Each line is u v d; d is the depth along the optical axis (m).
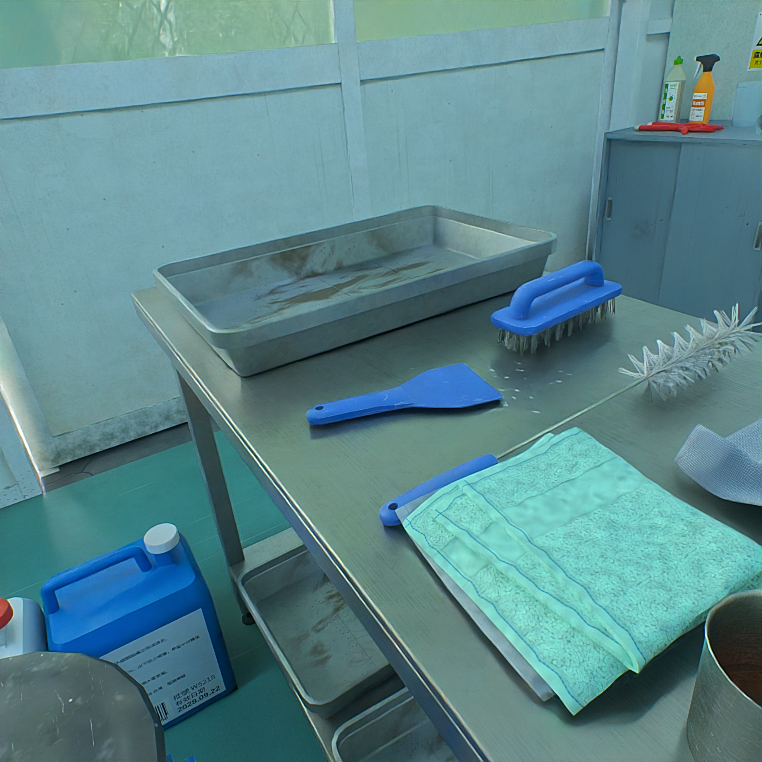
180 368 0.878
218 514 1.313
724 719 0.293
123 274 2.033
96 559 1.271
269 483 0.605
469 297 0.902
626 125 2.793
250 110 2.048
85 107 1.802
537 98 2.637
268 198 2.189
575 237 3.077
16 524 1.905
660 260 2.630
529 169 2.760
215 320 0.950
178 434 2.288
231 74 1.968
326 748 1.005
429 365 0.756
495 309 0.896
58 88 1.753
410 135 2.388
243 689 1.334
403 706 1.003
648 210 2.606
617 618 0.362
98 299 2.022
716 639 0.332
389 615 0.426
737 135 2.265
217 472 1.272
